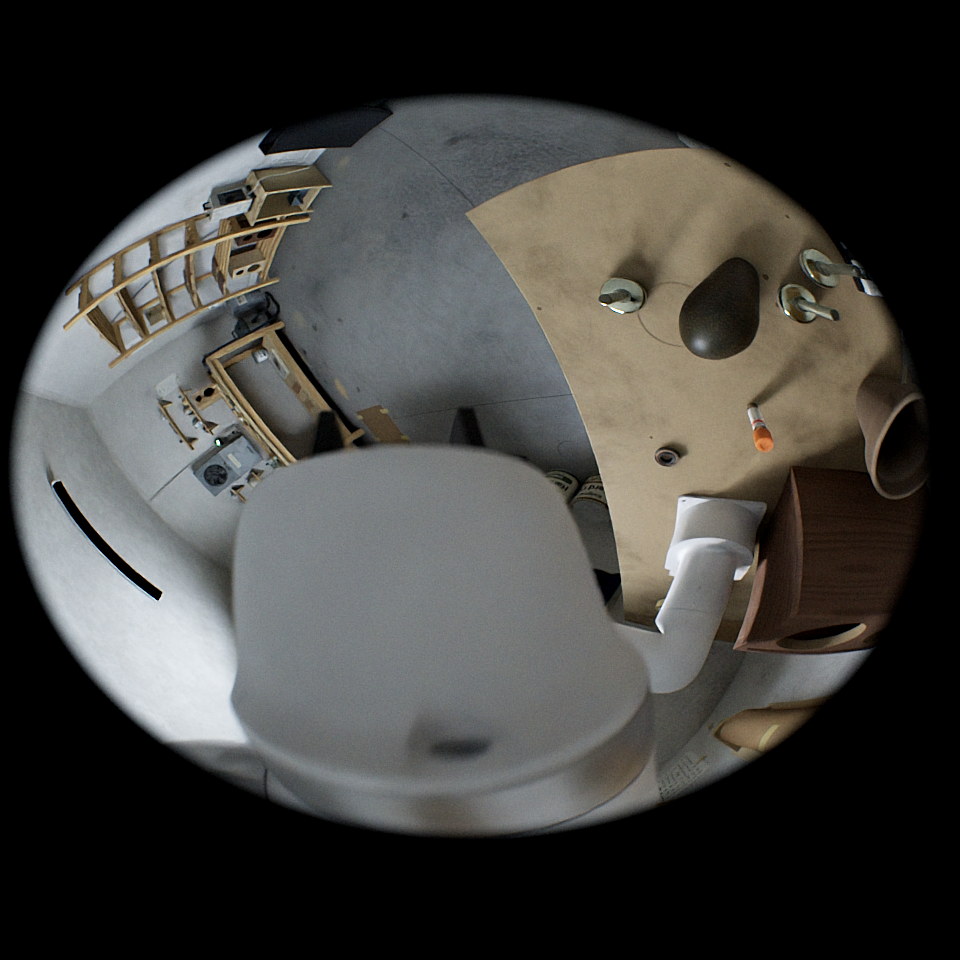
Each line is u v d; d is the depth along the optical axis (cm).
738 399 17.9
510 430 154.3
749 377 15.6
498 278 84.7
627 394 26.1
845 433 9.4
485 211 16.0
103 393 102.4
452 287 98.3
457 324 115.0
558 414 125.5
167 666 39.3
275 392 263.3
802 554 10.2
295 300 164.9
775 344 11.5
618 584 96.8
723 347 11.9
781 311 8.9
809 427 13.1
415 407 191.7
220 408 220.8
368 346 165.2
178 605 98.9
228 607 160.0
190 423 197.7
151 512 157.1
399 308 123.9
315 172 42.2
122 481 128.0
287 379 252.7
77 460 60.0
